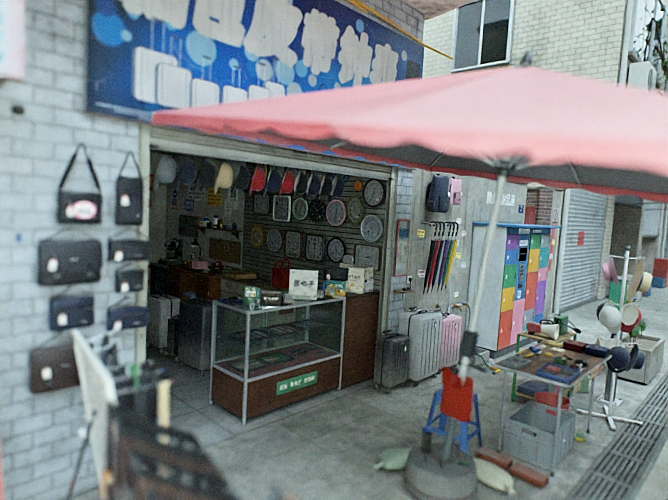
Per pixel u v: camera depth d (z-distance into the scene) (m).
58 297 2.662
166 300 5.585
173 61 3.017
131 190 2.859
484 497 3.105
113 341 2.958
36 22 2.494
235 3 3.300
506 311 6.158
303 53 3.793
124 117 2.832
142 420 1.868
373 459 3.499
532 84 2.228
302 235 5.926
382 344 4.771
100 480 2.761
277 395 4.181
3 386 2.551
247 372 3.906
